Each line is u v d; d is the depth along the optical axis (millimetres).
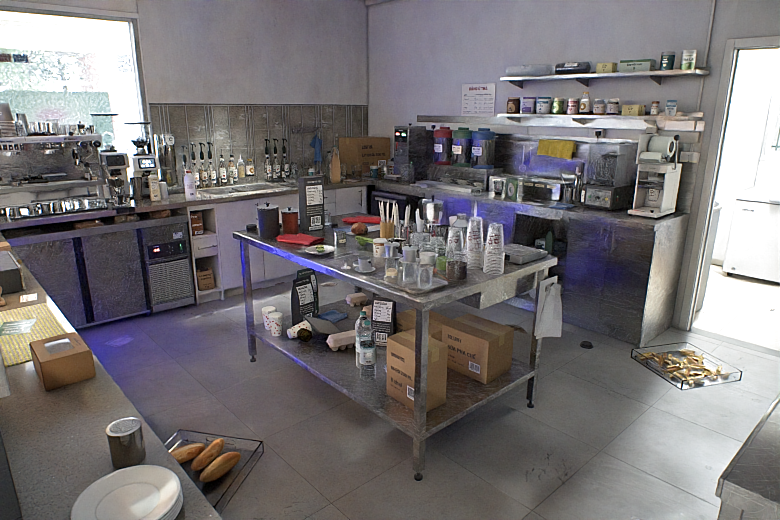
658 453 2543
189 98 4787
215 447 2459
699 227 3754
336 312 3635
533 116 4307
